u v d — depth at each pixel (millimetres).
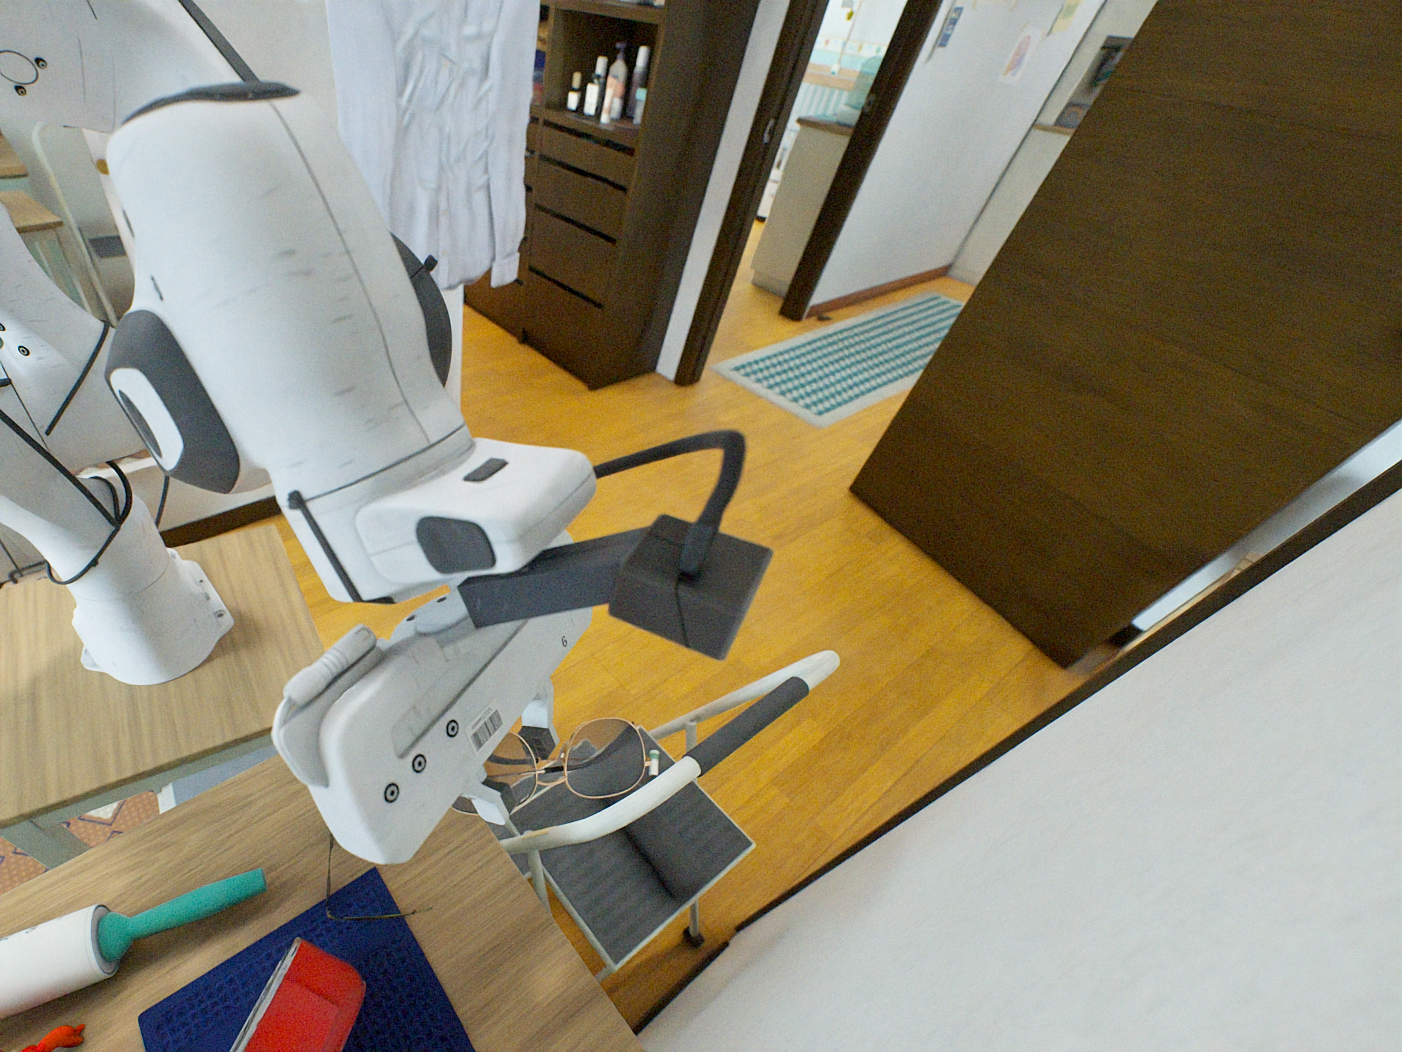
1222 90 1325
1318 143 1226
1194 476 1500
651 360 2977
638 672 1753
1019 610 1943
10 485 521
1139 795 299
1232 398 1412
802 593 2023
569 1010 500
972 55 2966
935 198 3630
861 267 3651
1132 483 1613
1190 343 1456
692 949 1268
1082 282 1618
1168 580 1589
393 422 216
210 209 181
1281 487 1372
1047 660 1889
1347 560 360
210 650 787
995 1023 223
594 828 578
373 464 215
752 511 2312
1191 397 1474
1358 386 1246
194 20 292
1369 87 1159
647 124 2110
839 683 1774
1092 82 3777
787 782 1545
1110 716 470
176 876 550
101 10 268
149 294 229
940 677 1814
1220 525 1477
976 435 1947
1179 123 1394
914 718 1706
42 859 703
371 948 519
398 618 1833
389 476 218
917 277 4138
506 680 298
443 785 262
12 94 285
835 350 3361
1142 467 1587
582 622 354
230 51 299
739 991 682
